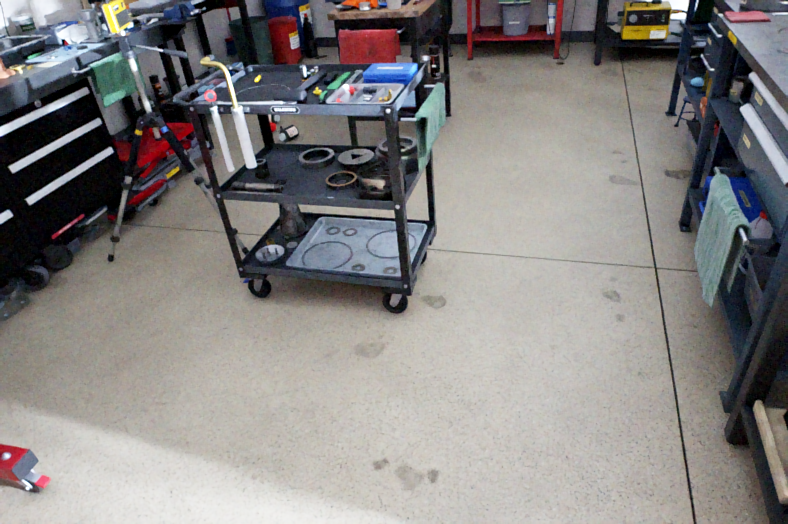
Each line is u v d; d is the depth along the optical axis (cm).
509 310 214.2
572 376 184.0
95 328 227.9
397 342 205.1
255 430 177.4
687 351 188.4
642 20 428.9
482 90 427.8
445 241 258.0
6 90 224.0
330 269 213.3
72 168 263.9
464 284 230.1
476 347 199.3
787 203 134.1
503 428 169.5
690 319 201.0
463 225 268.2
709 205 173.2
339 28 295.7
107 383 200.8
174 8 301.2
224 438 175.8
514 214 272.3
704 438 160.1
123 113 398.2
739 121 195.9
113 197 289.3
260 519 151.9
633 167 301.8
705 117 221.5
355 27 293.6
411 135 366.4
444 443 167.0
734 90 207.8
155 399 192.3
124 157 309.0
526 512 146.8
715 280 162.7
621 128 345.9
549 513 146.0
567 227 258.5
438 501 151.7
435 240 259.5
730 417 156.0
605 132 343.0
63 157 258.4
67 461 173.6
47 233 253.0
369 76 189.8
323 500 155.0
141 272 259.6
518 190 291.9
